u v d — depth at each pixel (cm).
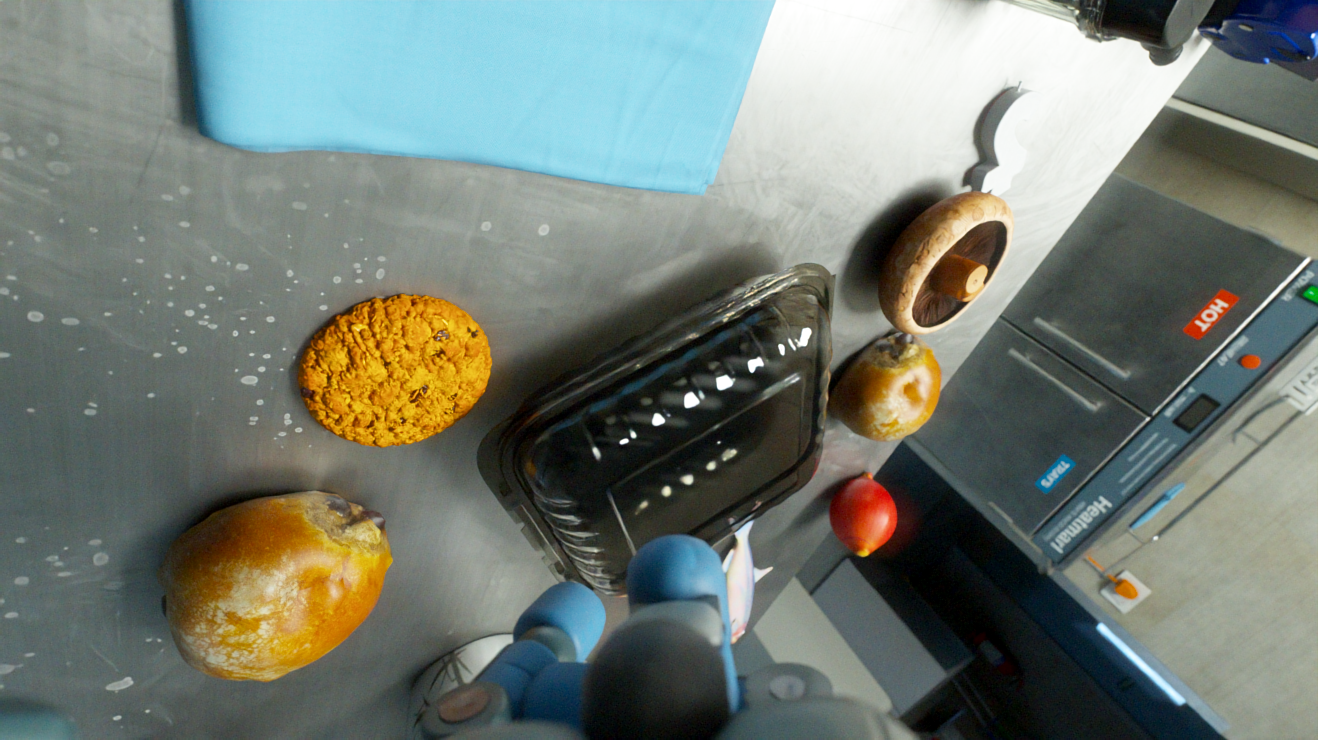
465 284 27.8
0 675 27.9
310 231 22.9
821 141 33.6
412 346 26.5
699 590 14.0
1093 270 149.8
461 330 27.9
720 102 27.7
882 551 440.3
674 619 9.9
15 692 29.0
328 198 22.5
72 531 25.5
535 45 22.3
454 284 27.5
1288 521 171.7
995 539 526.4
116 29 16.9
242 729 40.2
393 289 26.1
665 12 24.0
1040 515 158.1
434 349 27.5
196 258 21.5
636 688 7.9
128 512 26.2
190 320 22.7
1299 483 170.2
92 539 26.2
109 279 20.5
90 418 23.0
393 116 21.2
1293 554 170.8
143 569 28.4
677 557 14.2
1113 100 46.7
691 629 8.9
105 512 25.7
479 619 46.8
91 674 30.7
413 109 21.4
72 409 22.5
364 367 26.0
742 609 67.5
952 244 38.5
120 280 20.7
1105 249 147.9
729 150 30.7
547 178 26.6
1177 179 192.3
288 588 27.2
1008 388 164.6
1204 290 133.5
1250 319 128.0
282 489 29.7
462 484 36.1
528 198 26.7
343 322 25.2
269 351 25.0
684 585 14.0
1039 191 49.6
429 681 46.1
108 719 33.3
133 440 24.4
